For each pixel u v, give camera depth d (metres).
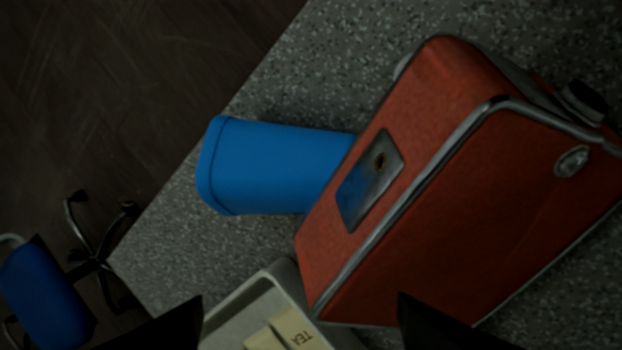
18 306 1.724
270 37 1.325
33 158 2.097
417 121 0.180
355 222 0.203
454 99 0.165
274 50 0.314
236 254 0.398
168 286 0.457
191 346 0.153
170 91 1.570
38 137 2.022
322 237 0.227
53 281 1.537
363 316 0.233
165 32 1.494
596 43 0.226
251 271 0.397
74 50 1.723
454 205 0.184
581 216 0.211
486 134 0.160
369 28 0.279
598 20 0.222
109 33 1.610
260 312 0.403
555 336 0.289
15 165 2.196
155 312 0.483
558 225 0.212
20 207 2.307
